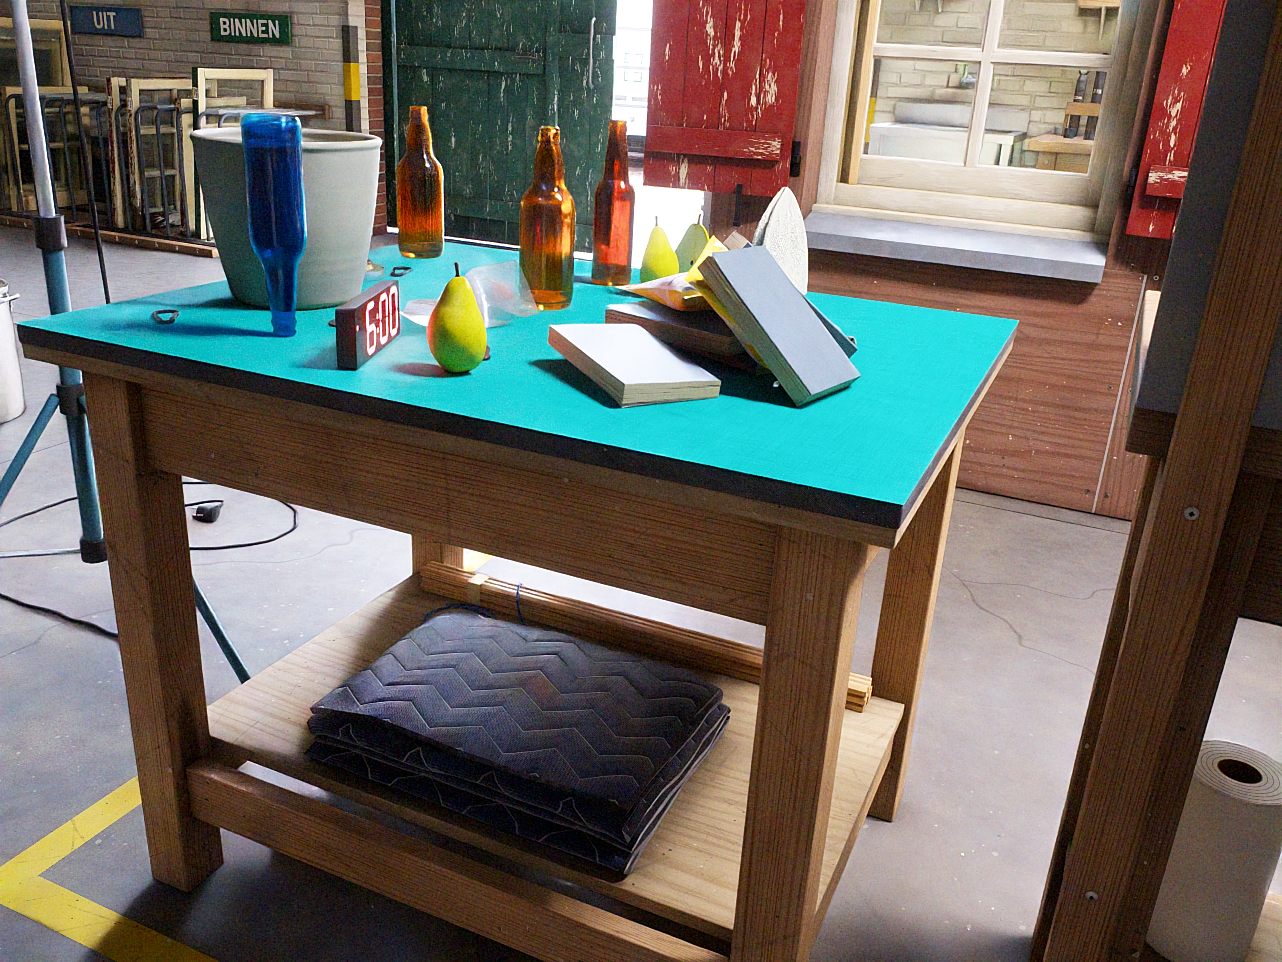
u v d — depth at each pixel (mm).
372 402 1041
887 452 965
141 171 6009
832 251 3094
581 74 6056
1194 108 2568
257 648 2125
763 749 1028
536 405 1039
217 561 2466
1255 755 1181
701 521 1002
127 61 6901
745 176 3065
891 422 1049
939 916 1546
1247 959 1204
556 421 997
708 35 2961
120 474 1290
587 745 1334
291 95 6459
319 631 2199
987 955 1482
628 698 1446
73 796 1687
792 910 1074
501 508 1094
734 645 1711
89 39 6973
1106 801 854
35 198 6654
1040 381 2967
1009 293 2930
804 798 1026
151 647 1369
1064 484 3027
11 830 1608
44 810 1653
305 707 1563
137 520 1303
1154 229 2687
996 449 3075
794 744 1012
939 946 1493
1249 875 1130
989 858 1667
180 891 1513
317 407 1074
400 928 1471
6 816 1636
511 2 6095
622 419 1013
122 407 1252
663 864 1298
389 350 1196
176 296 1386
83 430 1870
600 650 1569
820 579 947
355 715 1384
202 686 1453
